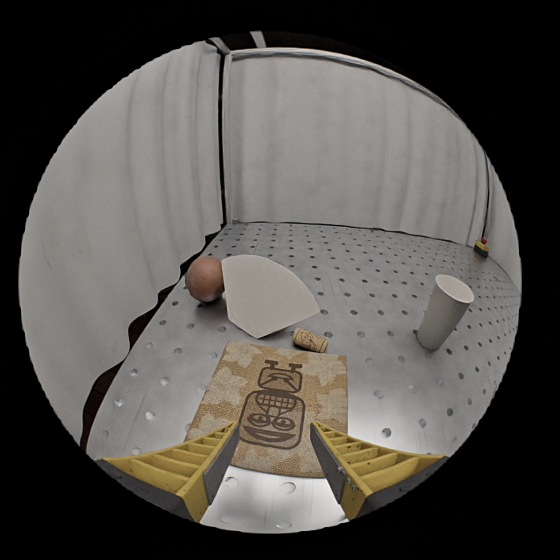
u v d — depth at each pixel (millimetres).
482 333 240
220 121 2519
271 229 673
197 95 383
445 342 245
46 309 121
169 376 219
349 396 199
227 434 88
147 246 323
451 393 168
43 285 116
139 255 283
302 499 104
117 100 135
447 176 550
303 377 212
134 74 118
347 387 198
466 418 123
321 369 220
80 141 119
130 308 290
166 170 351
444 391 175
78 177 142
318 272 433
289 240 588
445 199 606
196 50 230
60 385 118
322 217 733
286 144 598
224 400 187
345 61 375
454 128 405
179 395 199
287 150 611
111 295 242
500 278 422
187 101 323
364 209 690
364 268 450
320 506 94
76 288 158
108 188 202
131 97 162
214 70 377
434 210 643
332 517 77
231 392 196
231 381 208
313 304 259
